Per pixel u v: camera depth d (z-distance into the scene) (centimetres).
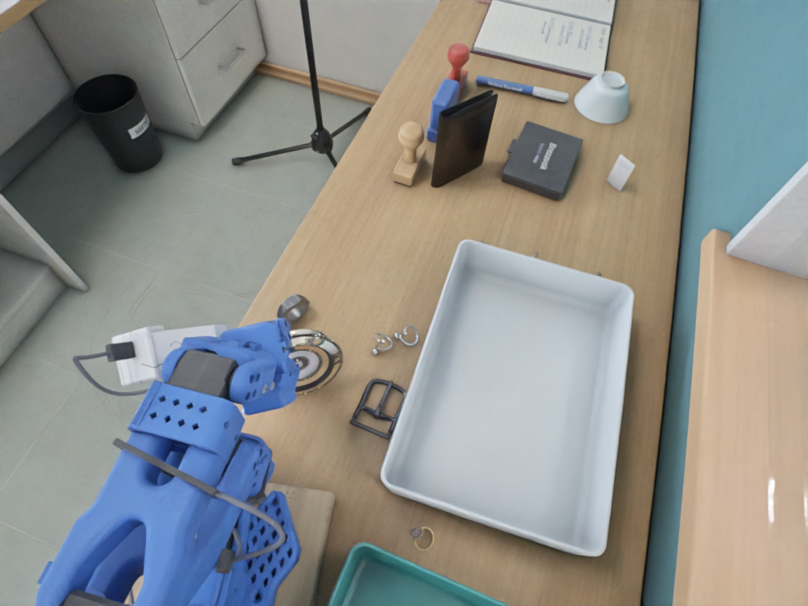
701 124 69.4
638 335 54.7
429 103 72.3
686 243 60.5
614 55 80.8
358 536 43.2
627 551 43.6
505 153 67.9
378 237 59.6
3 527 121.3
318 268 57.0
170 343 34.6
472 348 52.6
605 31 82.3
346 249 58.5
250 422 47.8
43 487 126.5
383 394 49.2
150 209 173.6
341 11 178.3
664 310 56.5
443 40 80.4
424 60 77.5
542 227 61.7
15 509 123.5
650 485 46.6
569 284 54.2
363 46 187.1
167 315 153.2
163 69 165.3
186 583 26.7
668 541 41.6
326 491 43.4
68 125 192.4
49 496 125.5
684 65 80.5
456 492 45.2
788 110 45.4
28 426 134.1
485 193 64.0
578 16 83.9
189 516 25.2
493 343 53.0
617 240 61.2
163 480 30.2
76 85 188.2
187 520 25.1
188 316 153.4
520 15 83.3
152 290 157.4
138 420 26.5
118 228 168.9
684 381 48.8
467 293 55.9
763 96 51.8
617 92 69.6
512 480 46.0
